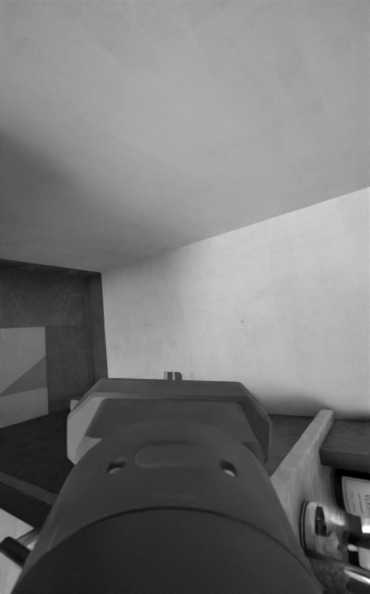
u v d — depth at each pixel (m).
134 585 0.054
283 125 0.455
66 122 0.403
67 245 0.893
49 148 0.452
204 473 0.084
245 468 0.096
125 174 0.544
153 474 0.082
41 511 0.507
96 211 0.684
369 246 0.699
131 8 0.273
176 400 0.167
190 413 0.153
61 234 0.801
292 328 0.794
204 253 0.972
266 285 0.842
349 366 0.711
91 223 0.749
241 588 0.055
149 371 1.086
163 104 0.389
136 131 0.435
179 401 0.166
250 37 0.312
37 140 0.432
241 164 0.551
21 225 0.717
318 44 0.328
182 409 0.157
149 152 0.487
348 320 0.717
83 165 0.503
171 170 0.547
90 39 0.297
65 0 0.261
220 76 0.356
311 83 0.380
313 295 0.767
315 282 0.766
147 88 0.362
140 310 1.129
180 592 0.052
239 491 0.082
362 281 0.704
